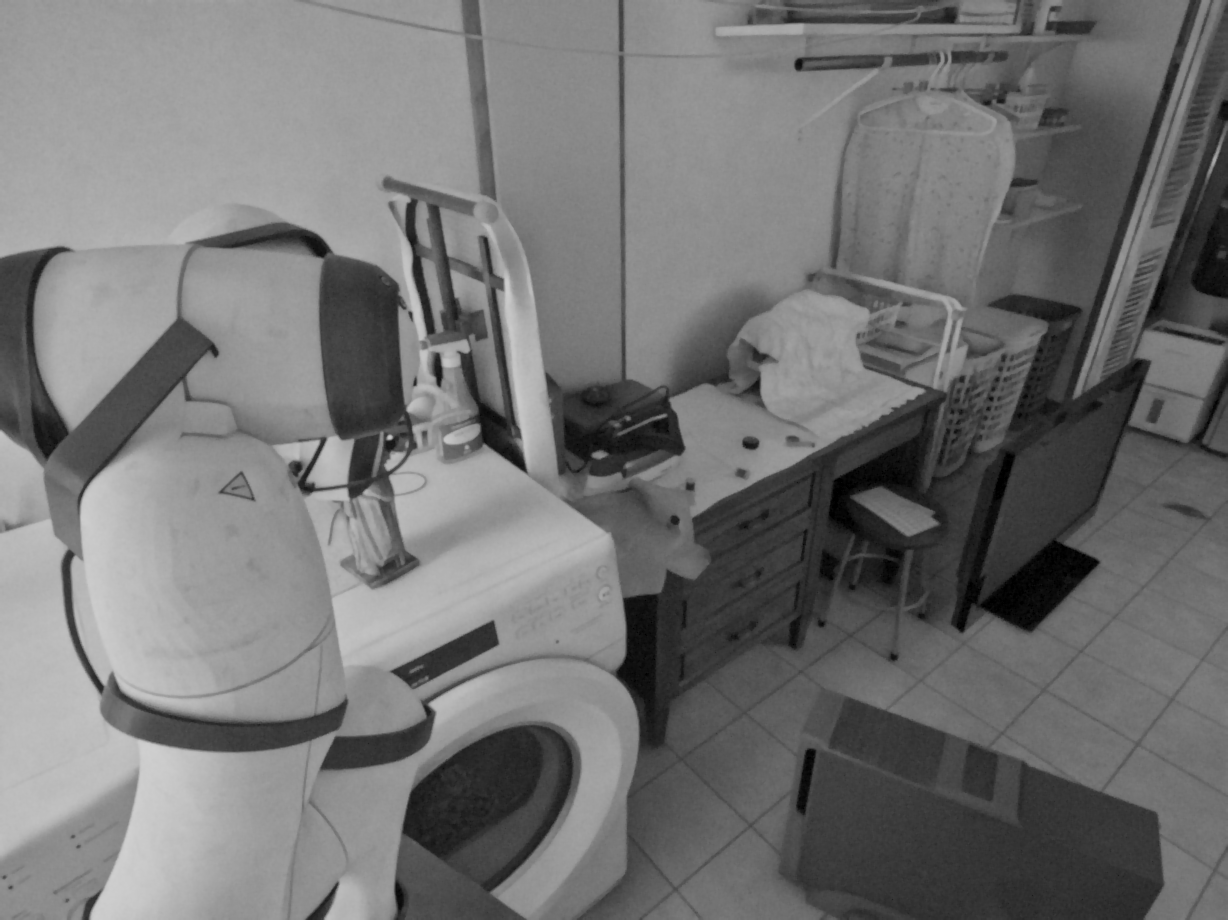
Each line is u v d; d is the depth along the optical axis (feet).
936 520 7.137
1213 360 10.695
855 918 5.330
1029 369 11.338
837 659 7.568
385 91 4.971
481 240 4.346
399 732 1.725
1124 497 10.158
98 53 3.990
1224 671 7.352
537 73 5.475
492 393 5.145
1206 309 12.521
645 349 7.432
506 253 4.061
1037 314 11.898
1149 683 7.229
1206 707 6.961
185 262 1.211
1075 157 10.921
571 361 6.738
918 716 6.917
